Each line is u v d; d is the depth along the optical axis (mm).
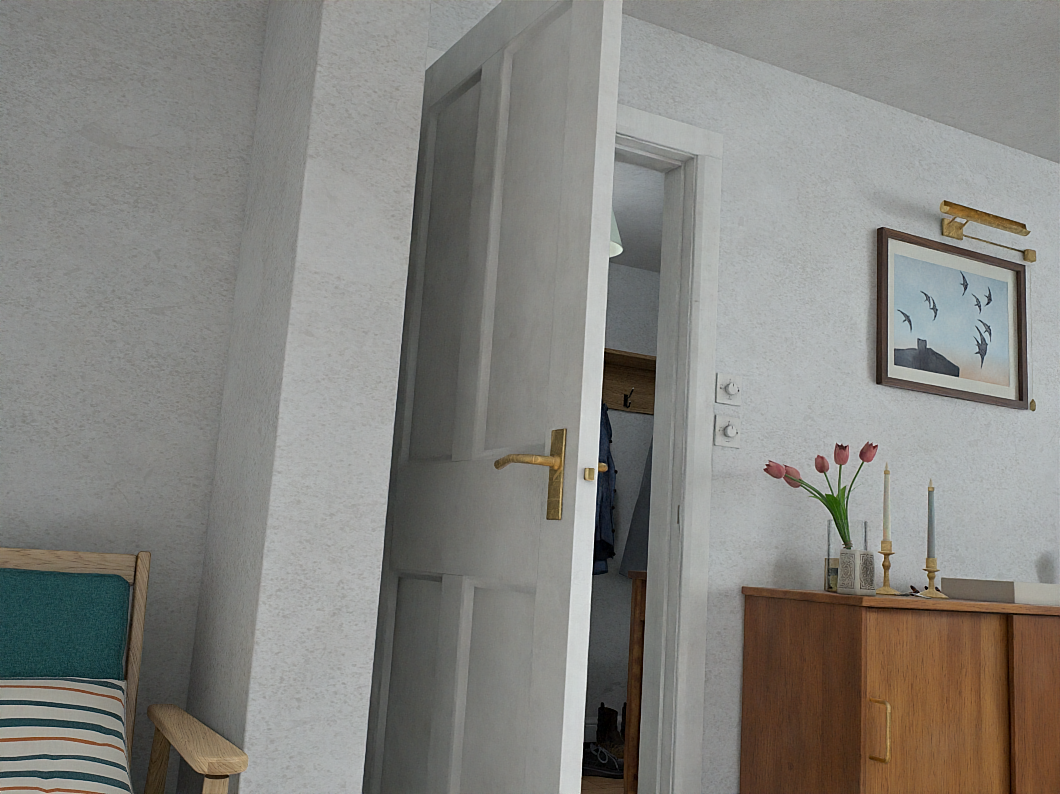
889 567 2829
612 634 4716
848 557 2495
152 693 2058
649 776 2666
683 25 2860
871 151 3201
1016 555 3274
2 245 2035
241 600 1719
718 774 2653
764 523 2824
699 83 2914
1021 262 3467
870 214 3164
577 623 1574
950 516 3160
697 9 2774
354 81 1782
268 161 2067
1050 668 2637
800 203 3035
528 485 1734
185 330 2176
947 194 3338
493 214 2014
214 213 2236
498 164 2031
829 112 3138
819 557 2899
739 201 2928
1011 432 3336
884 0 2674
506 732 1711
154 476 2111
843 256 3089
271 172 2017
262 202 2066
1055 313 3516
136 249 2151
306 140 1744
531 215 1898
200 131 2244
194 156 2231
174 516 2120
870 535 2998
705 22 2837
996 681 2572
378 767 2129
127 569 1911
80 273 2095
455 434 2012
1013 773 2538
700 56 2928
